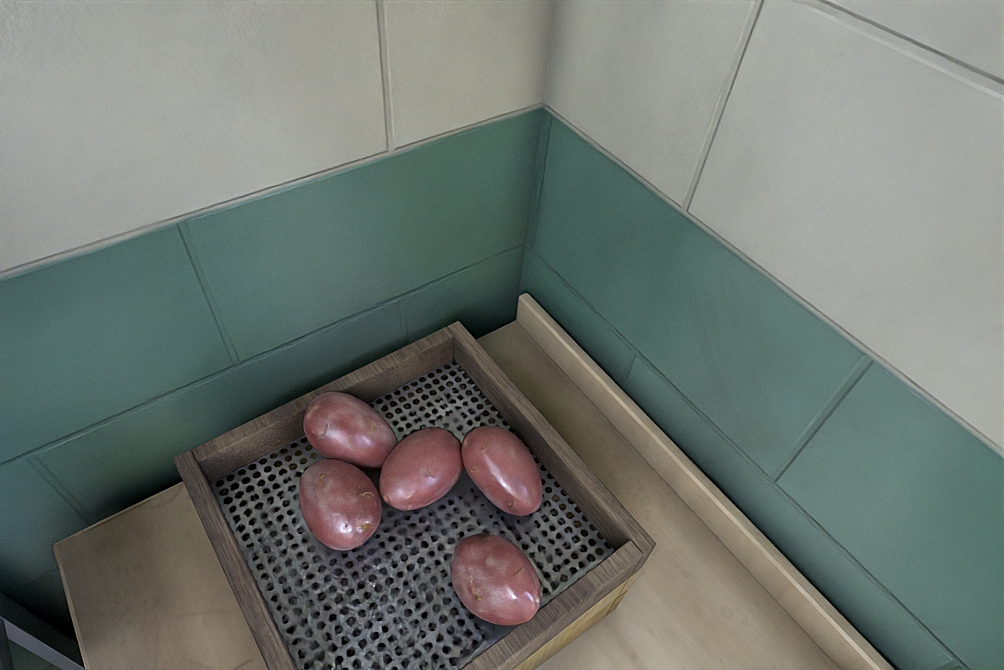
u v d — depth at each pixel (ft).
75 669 2.781
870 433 1.698
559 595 1.648
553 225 2.543
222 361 2.198
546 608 1.624
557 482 2.007
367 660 1.637
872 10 1.286
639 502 2.375
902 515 1.719
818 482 1.923
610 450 2.513
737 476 2.226
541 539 1.879
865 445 1.727
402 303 2.561
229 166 1.745
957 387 1.453
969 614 1.671
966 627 1.695
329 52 1.699
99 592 2.041
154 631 1.978
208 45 1.514
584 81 2.062
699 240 1.927
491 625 1.713
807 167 1.540
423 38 1.836
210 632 1.986
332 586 1.911
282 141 1.789
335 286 2.280
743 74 1.582
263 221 1.925
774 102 1.543
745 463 2.164
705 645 2.059
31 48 1.320
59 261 1.643
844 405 1.731
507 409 2.091
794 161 1.562
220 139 1.681
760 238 1.739
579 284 2.559
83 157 1.514
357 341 2.552
